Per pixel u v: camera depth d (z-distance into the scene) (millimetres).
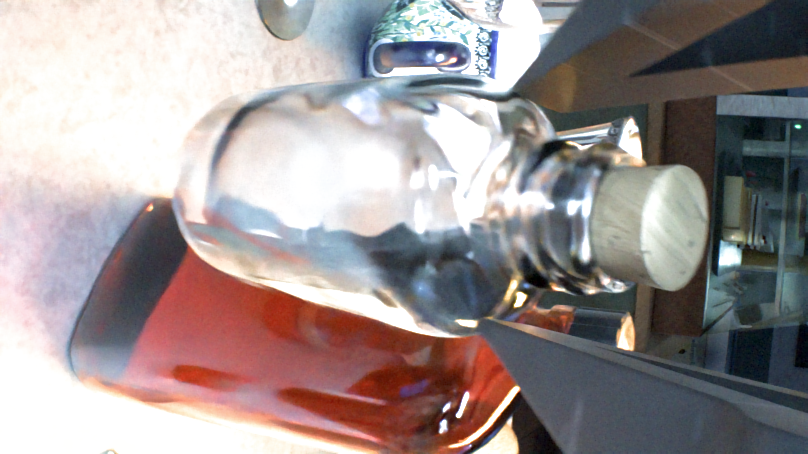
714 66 107
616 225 100
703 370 107
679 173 101
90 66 336
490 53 483
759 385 99
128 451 372
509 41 555
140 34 361
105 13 340
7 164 302
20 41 301
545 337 108
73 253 337
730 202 1945
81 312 343
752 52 104
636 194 99
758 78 108
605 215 102
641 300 1918
